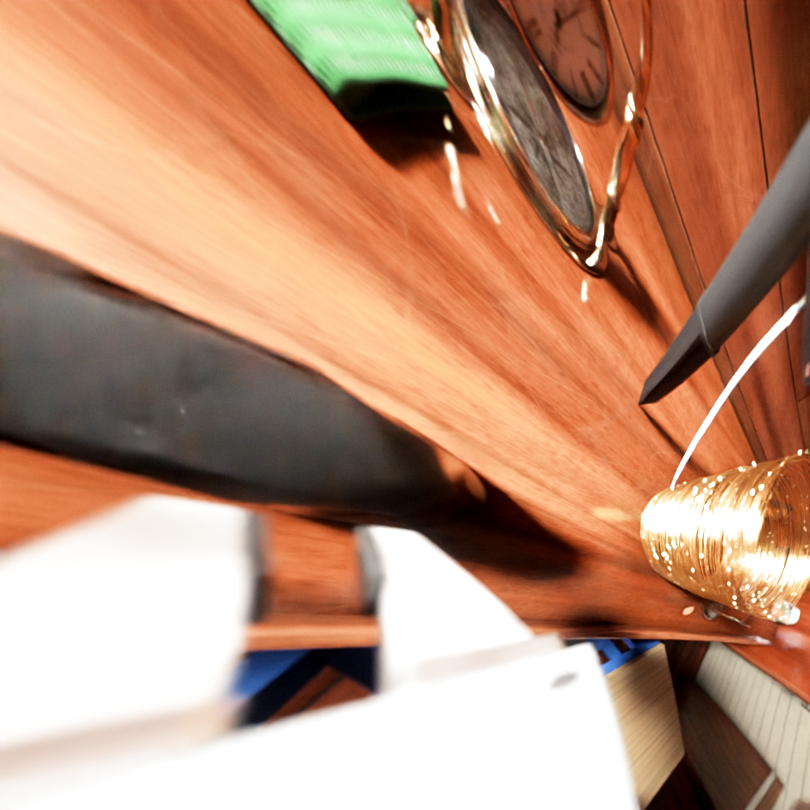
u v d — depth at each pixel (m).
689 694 1.542
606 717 0.072
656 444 0.296
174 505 0.091
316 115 0.179
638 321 0.271
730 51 0.221
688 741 1.151
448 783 0.055
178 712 0.060
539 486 0.228
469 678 0.067
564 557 0.249
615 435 0.263
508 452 0.215
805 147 0.128
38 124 0.154
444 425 0.198
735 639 0.532
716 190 0.255
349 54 0.177
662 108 0.246
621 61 0.244
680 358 0.202
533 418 0.222
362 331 0.183
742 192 0.250
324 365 0.177
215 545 0.086
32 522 0.158
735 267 0.154
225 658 0.069
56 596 0.071
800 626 0.773
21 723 0.060
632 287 0.266
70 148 0.155
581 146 0.241
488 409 0.208
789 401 0.348
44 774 0.055
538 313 0.223
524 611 0.242
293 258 0.174
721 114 0.235
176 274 0.162
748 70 0.222
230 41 0.170
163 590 0.076
